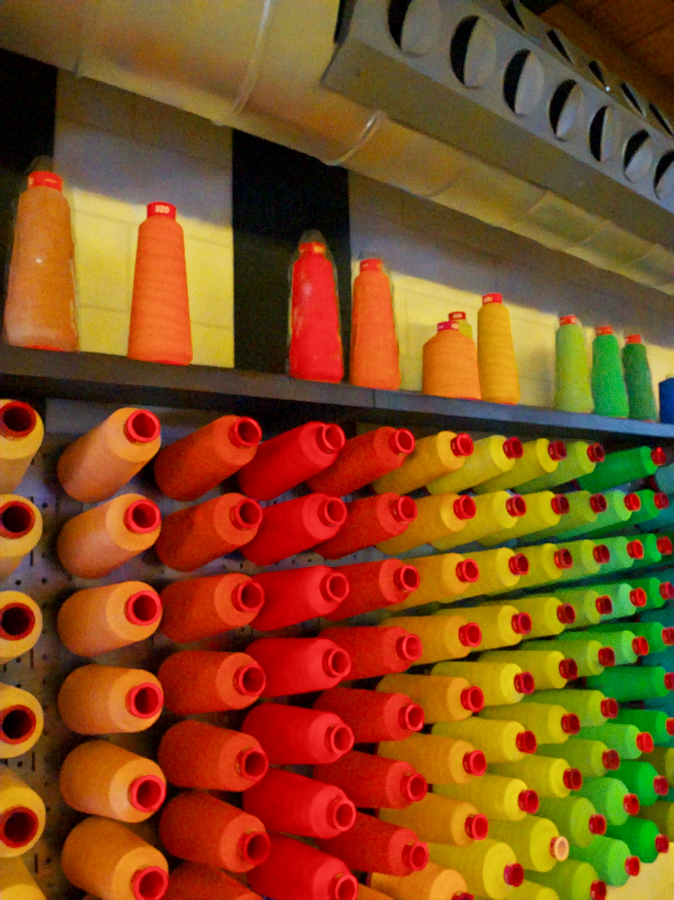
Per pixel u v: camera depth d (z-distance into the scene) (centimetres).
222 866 59.5
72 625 60.4
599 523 107.8
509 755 83.4
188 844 63.0
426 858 70.5
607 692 114.4
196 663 64.6
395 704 72.7
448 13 58.8
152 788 55.2
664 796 124.6
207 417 81.2
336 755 66.3
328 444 67.5
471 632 80.2
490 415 82.9
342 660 67.6
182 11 48.6
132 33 49.0
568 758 98.0
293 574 70.2
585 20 110.6
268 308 88.1
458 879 80.4
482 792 85.8
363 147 65.8
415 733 85.7
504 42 63.4
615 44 116.8
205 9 49.0
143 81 54.5
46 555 68.3
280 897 69.0
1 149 68.8
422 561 83.4
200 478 66.4
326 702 80.1
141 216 78.2
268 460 72.7
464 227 115.2
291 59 54.7
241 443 61.3
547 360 126.7
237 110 58.6
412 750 82.3
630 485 137.7
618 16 109.5
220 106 58.5
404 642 71.7
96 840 58.5
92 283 73.8
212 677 60.9
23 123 70.4
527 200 79.2
